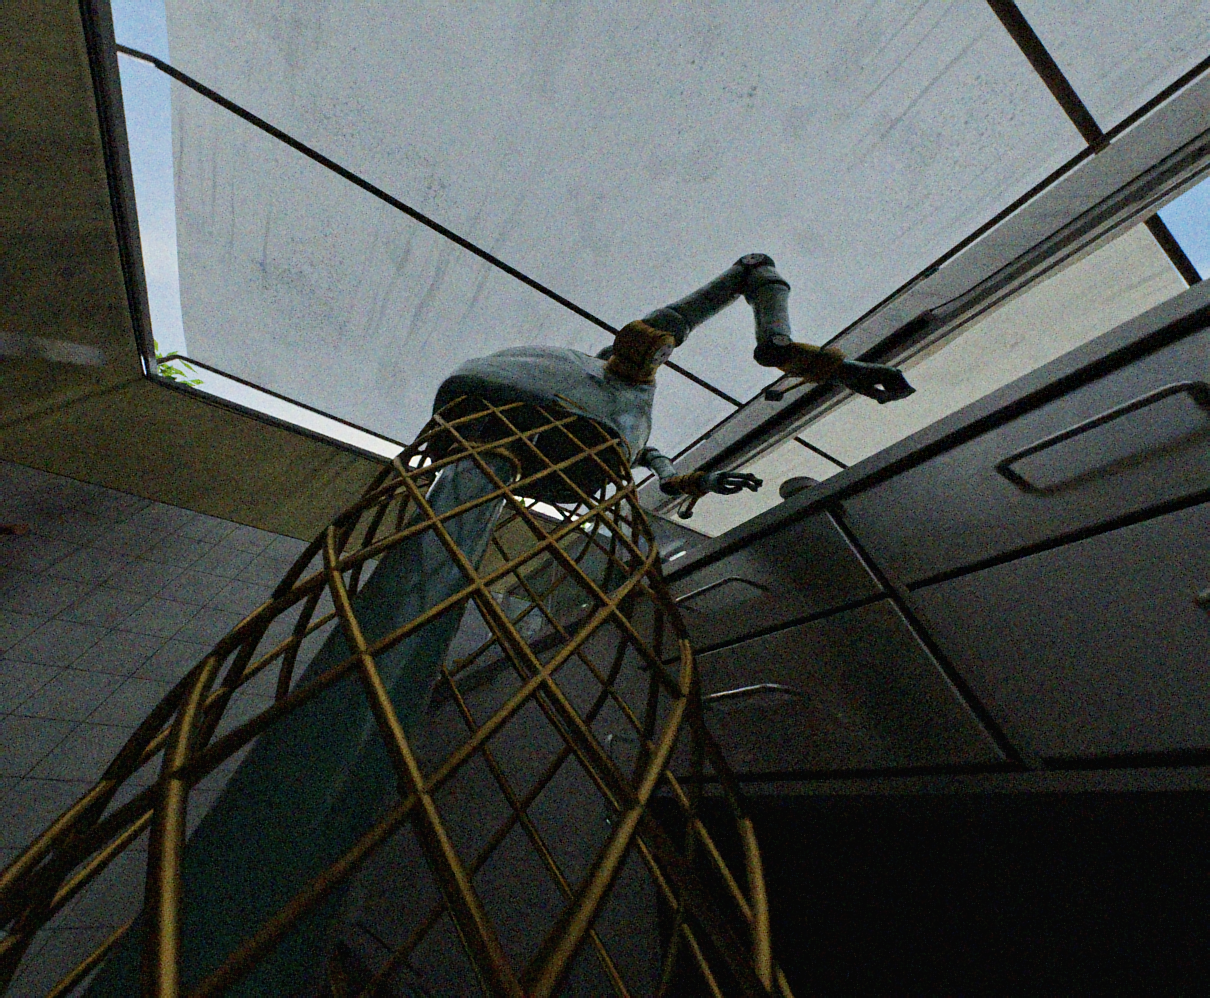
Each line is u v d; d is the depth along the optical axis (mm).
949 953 562
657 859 461
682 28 1148
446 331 1903
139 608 1339
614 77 1229
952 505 398
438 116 1329
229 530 1663
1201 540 263
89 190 1308
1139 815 381
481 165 1421
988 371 1935
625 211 1489
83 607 1272
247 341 2027
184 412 1953
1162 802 280
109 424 1729
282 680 328
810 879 537
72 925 890
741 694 428
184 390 2031
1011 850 625
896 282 1598
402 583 303
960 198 1393
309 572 1703
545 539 301
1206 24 1077
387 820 145
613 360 656
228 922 159
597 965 449
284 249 1678
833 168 1351
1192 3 1054
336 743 214
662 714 546
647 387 666
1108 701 258
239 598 1505
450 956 649
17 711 1062
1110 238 1364
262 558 1648
